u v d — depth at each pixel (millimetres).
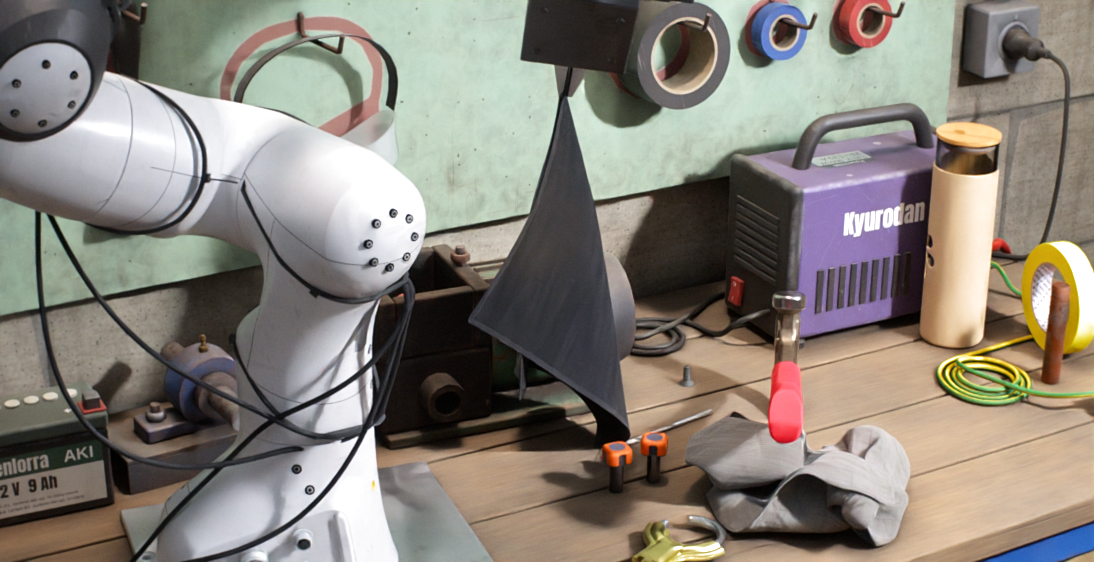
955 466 1822
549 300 1734
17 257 1776
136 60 1743
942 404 1945
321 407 1525
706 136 2122
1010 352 2062
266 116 1503
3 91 1177
